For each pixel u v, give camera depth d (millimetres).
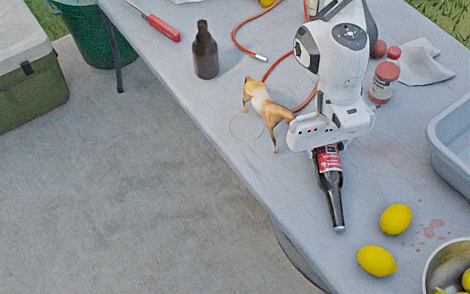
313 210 1123
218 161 2072
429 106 1283
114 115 2213
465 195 1117
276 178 1171
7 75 1931
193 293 1768
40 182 2028
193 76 1350
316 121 1054
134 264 1830
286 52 1395
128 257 1846
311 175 1174
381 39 1419
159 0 1523
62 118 2208
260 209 1947
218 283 1787
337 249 1071
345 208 1125
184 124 2180
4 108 2040
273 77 1345
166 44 1419
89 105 2246
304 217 1114
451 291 1016
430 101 1292
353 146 1218
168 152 2100
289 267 1816
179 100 1319
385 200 1135
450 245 973
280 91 1317
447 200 1133
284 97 1306
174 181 2022
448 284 1020
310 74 1349
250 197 1977
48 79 2068
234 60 1381
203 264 1827
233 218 1927
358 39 918
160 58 1389
